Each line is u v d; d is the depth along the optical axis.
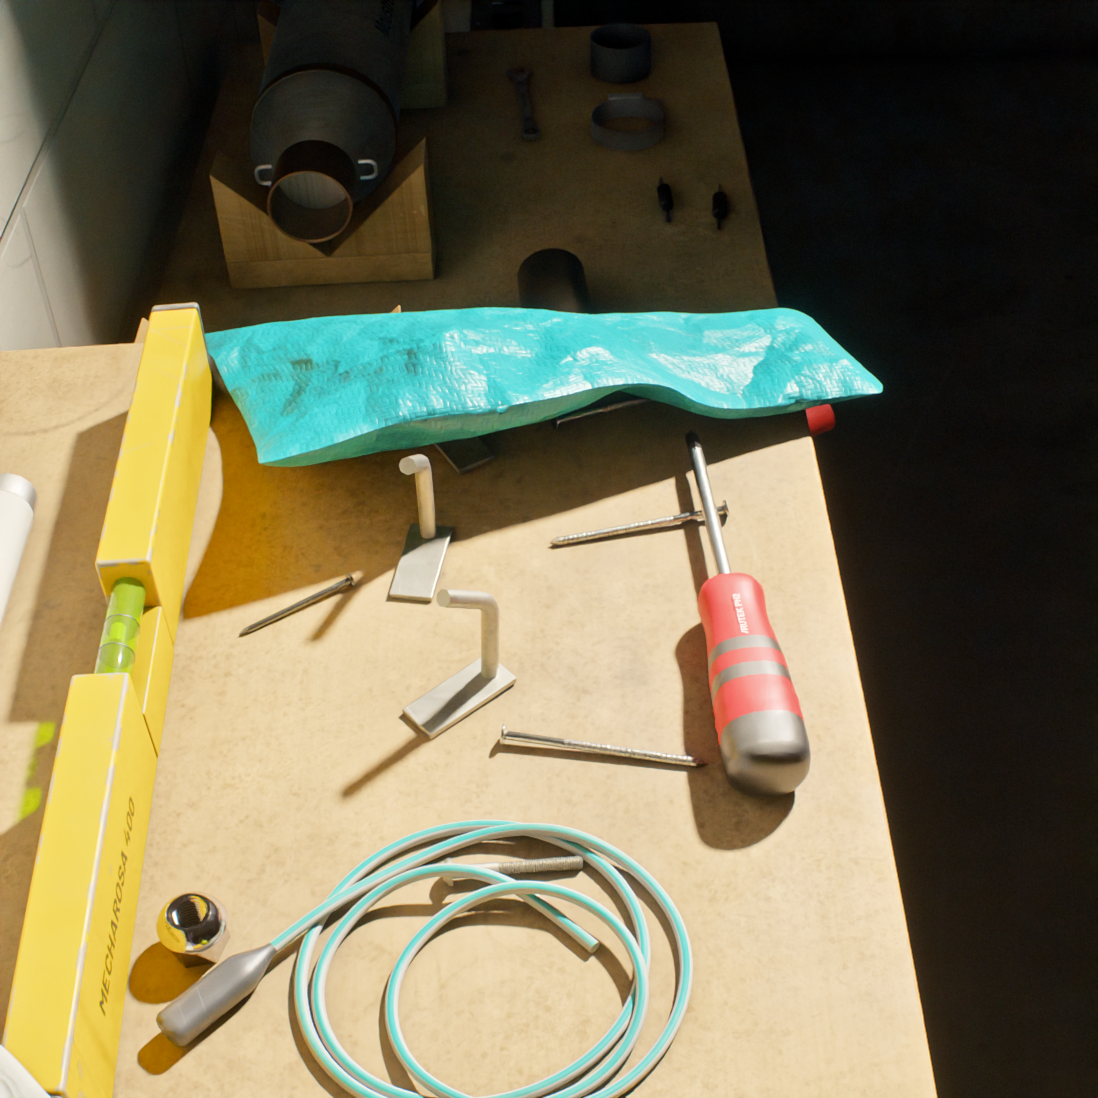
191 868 0.576
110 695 0.570
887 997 0.527
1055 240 2.360
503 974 0.540
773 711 0.582
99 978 0.507
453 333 0.704
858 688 0.626
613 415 0.751
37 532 0.708
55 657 0.653
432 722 0.618
